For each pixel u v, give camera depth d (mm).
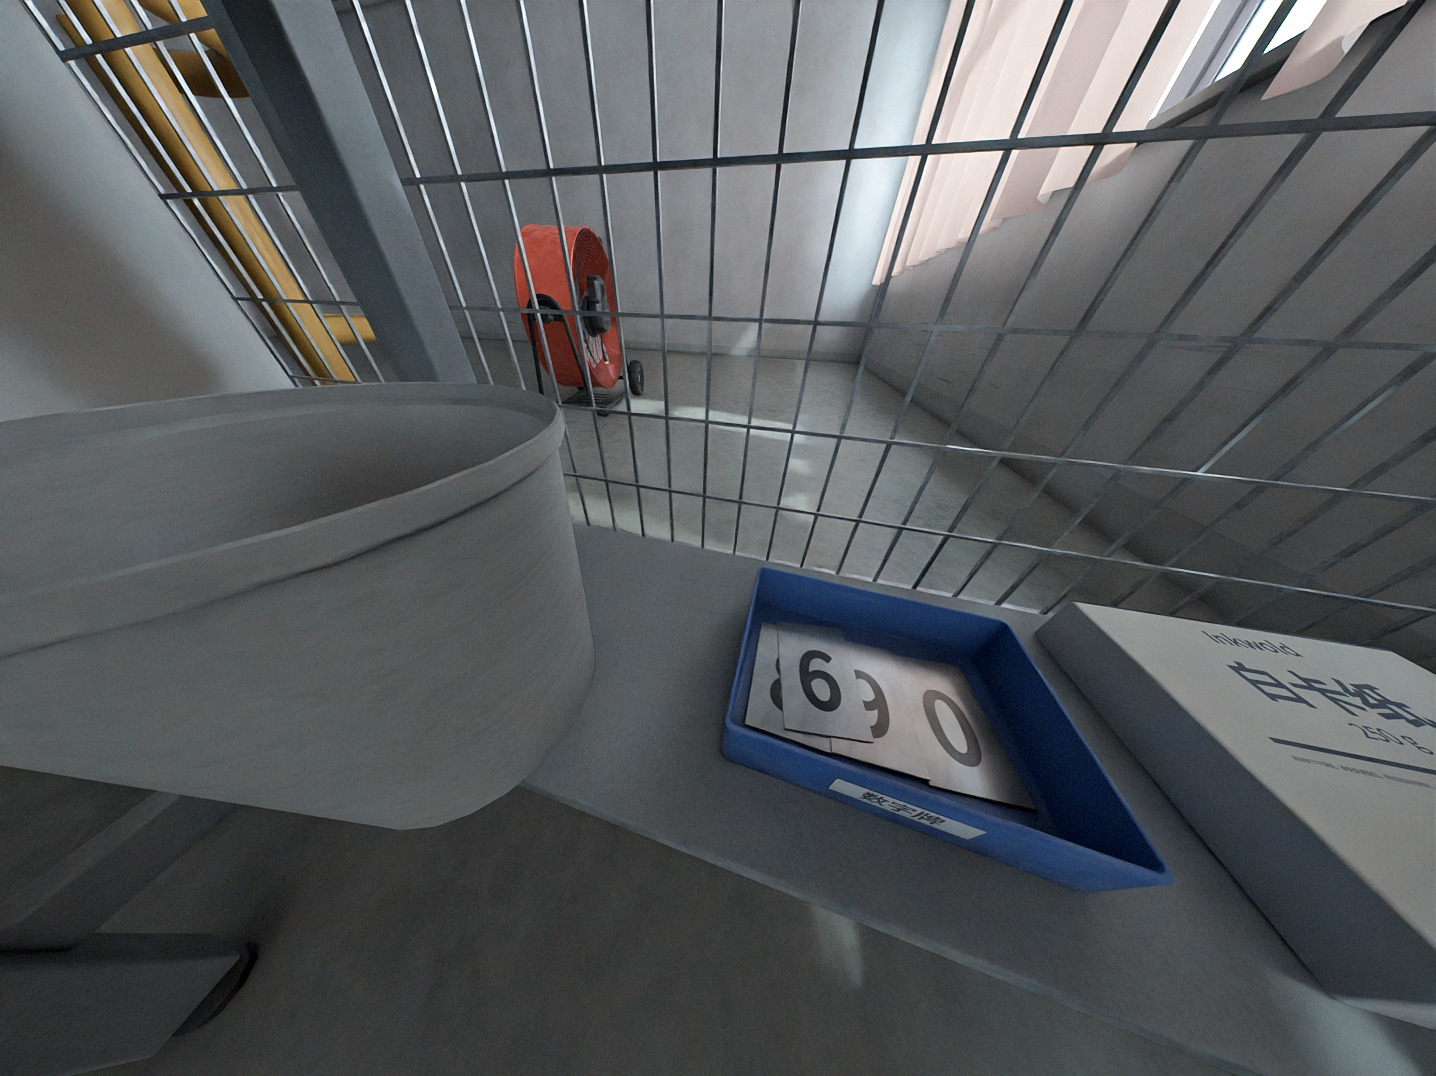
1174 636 225
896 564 656
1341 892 130
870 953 248
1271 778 154
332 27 191
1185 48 702
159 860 188
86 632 51
